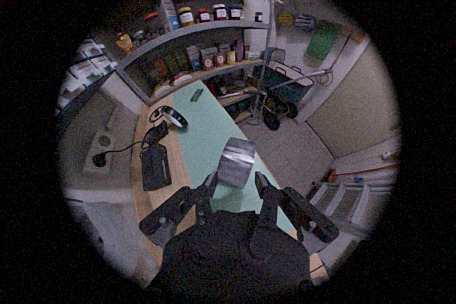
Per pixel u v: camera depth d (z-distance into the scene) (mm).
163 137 301
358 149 422
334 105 632
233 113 1128
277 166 981
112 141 131
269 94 1373
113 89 167
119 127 191
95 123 91
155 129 311
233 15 216
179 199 57
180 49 440
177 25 207
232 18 234
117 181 121
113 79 160
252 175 210
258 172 107
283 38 573
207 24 223
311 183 786
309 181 806
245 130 1272
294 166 941
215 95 909
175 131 306
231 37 544
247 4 251
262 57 708
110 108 155
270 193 63
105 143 112
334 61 287
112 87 160
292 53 637
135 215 116
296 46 530
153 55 390
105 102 131
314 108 806
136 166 209
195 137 282
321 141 1019
